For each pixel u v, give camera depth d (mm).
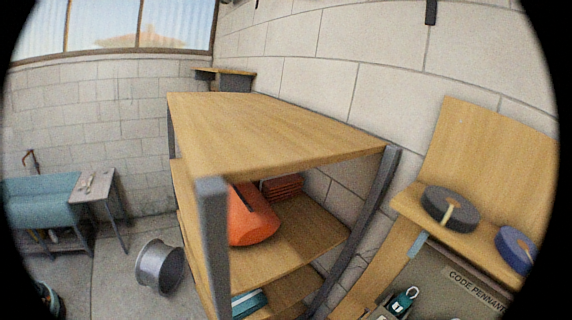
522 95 210
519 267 128
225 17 1634
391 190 543
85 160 1537
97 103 1457
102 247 1520
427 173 427
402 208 336
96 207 1746
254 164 290
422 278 408
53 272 920
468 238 234
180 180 806
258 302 630
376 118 572
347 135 529
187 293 1418
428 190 350
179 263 1599
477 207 308
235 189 637
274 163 303
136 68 1582
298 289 740
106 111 1544
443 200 314
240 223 510
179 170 880
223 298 312
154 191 2170
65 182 1370
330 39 681
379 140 539
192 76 1958
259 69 1153
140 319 1018
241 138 385
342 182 711
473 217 256
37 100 1000
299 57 843
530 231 176
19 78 772
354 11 567
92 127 1497
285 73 942
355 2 554
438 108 404
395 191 531
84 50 1199
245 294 655
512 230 203
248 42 1253
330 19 662
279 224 604
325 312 812
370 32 537
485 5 229
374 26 519
